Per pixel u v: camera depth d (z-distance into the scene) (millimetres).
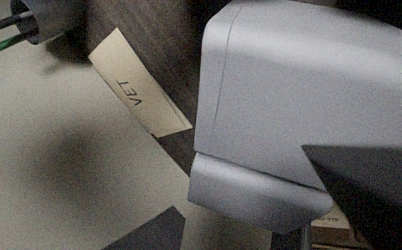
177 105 326
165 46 255
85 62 355
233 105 92
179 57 258
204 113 105
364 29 73
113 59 311
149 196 391
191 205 479
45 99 284
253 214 164
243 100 87
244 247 646
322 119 72
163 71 289
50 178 263
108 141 355
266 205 142
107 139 355
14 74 254
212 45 76
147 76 303
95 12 264
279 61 66
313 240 1171
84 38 314
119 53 295
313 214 121
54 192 261
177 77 284
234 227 618
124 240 57
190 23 215
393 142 60
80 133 318
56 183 267
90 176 312
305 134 81
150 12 228
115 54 300
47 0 208
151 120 381
